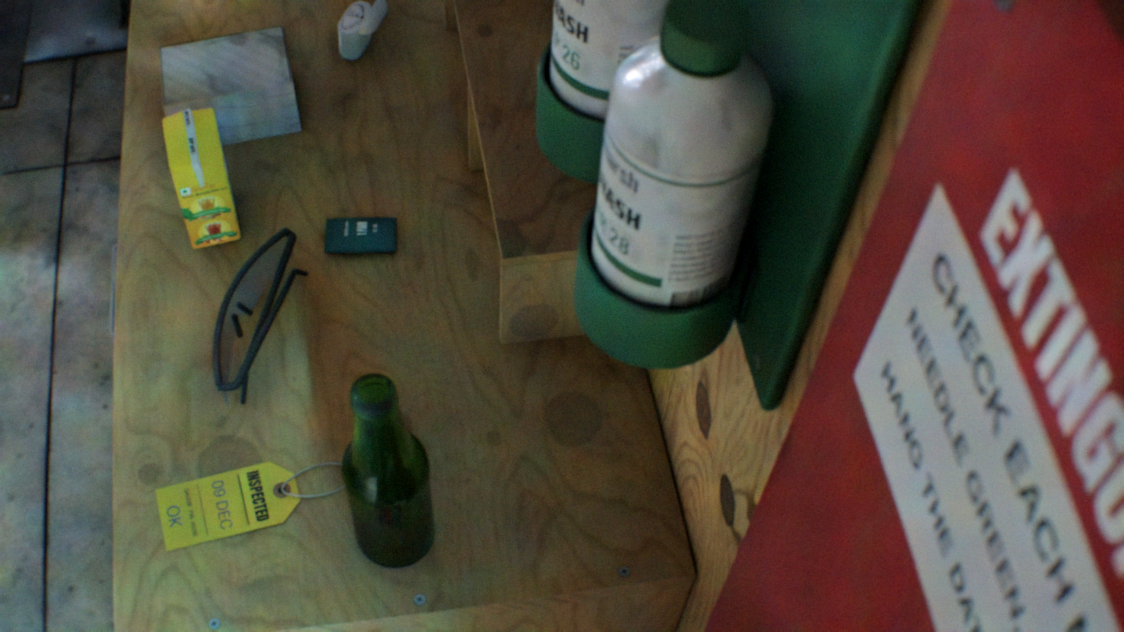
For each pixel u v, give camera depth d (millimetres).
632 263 580
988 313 373
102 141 2286
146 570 854
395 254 1012
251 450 910
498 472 907
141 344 957
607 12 603
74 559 1823
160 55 1050
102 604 1786
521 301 923
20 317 2062
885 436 468
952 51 373
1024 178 340
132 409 925
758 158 533
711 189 529
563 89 665
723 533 786
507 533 881
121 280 990
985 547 391
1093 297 311
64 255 2137
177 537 868
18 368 2006
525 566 867
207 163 928
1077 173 312
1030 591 362
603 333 626
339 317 977
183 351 955
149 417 922
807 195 530
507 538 879
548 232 891
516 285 906
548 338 971
